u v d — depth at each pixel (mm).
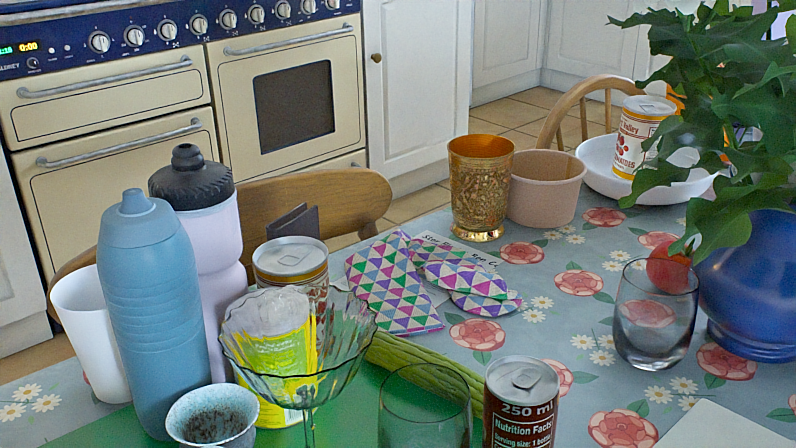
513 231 982
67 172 1892
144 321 578
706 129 728
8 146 1785
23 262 1898
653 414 670
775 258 680
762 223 670
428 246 933
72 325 642
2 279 1881
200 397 618
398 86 2568
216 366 693
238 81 2134
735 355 743
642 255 920
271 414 651
